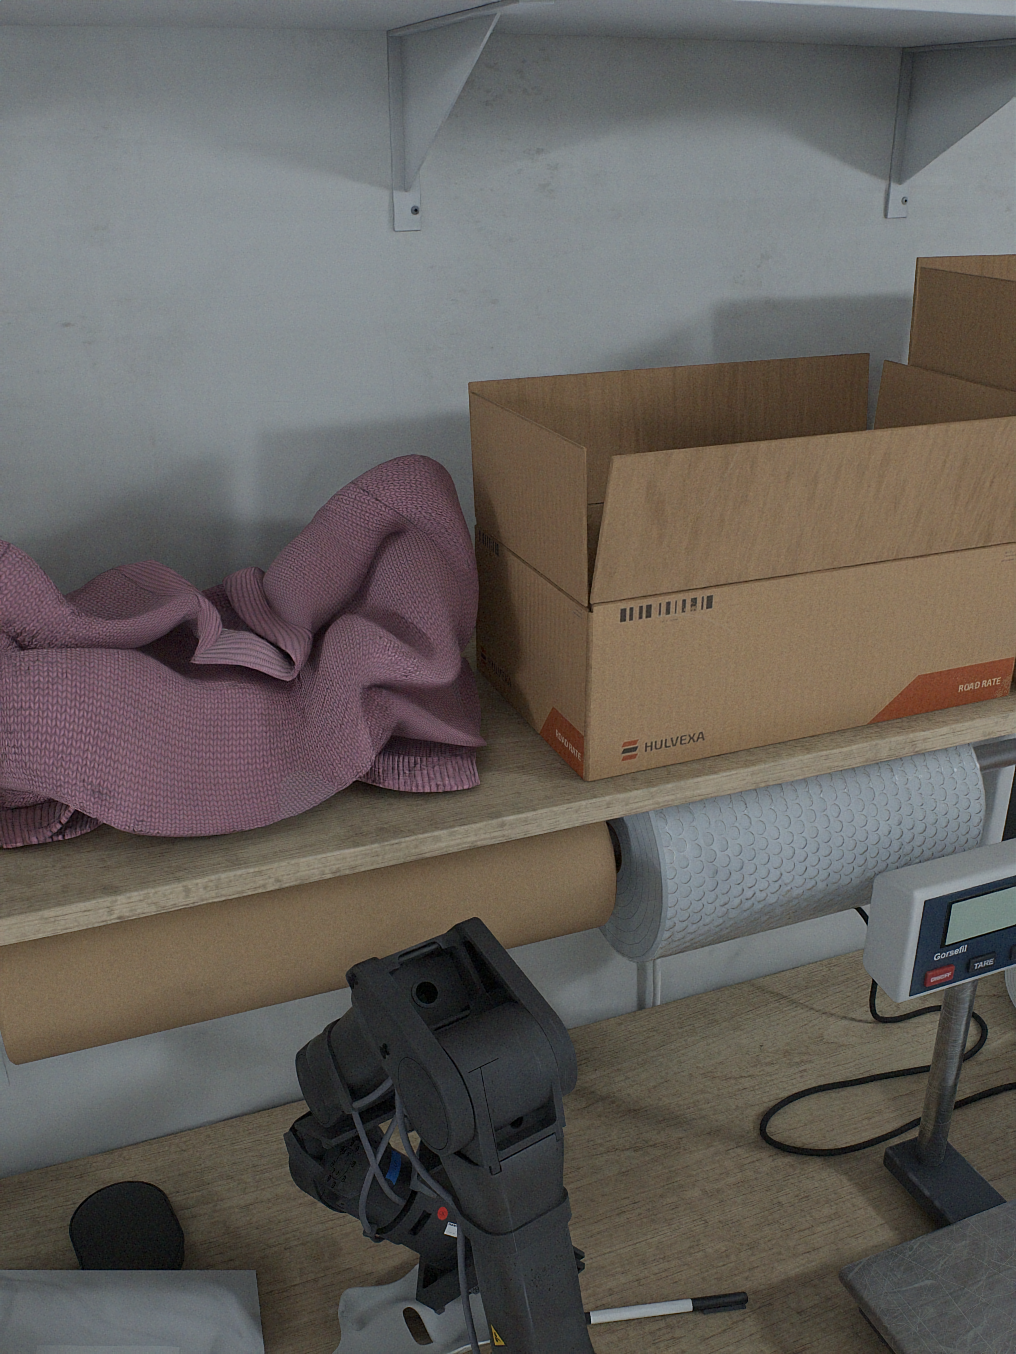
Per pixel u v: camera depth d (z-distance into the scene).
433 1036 0.686
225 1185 1.111
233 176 0.891
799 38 0.961
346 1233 1.062
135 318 0.904
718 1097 1.213
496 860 0.918
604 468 0.954
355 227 0.937
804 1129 1.173
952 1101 1.056
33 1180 1.114
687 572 0.771
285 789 0.760
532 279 1.004
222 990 0.855
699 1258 1.037
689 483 0.729
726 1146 1.154
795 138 1.042
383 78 0.904
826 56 1.024
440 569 0.823
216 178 0.888
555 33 0.923
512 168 0.964
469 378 1.017
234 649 0.767
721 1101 1.208
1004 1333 0.905
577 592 0.770
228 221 0.902
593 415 0.938
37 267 0.866
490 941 0.749
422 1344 0.962
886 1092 1.217
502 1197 0.686
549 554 0.801
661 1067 1.253
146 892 0.694
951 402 0.940
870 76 1.046
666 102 0.989
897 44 1.013
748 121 1.021
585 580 0.756
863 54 1.036
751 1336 0.968
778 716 0.849
